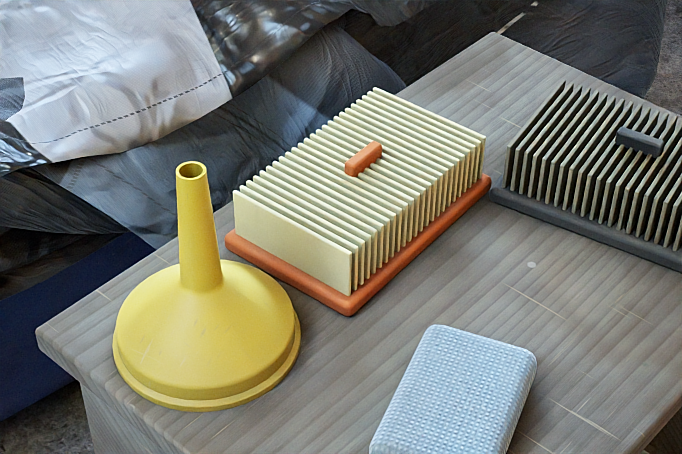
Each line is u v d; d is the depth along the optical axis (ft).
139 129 2.569
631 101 2.500
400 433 1.912
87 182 2.462
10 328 3.149
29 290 3.116
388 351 2.146
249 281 2.119
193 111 2.665
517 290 2.271
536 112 2.465
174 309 2.038
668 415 2.071
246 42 2.750
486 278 2.295
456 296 2.257
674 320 2.214
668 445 3.152
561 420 2.029
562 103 2.526
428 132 2.409
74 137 2.462
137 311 2.093
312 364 2.120
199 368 2.012
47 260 2.735
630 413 2.042
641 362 2.133
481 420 1.934
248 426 2.011
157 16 2.722
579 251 2.358
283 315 2.116
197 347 2.018
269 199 2.242
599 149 2.372
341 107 2.886
